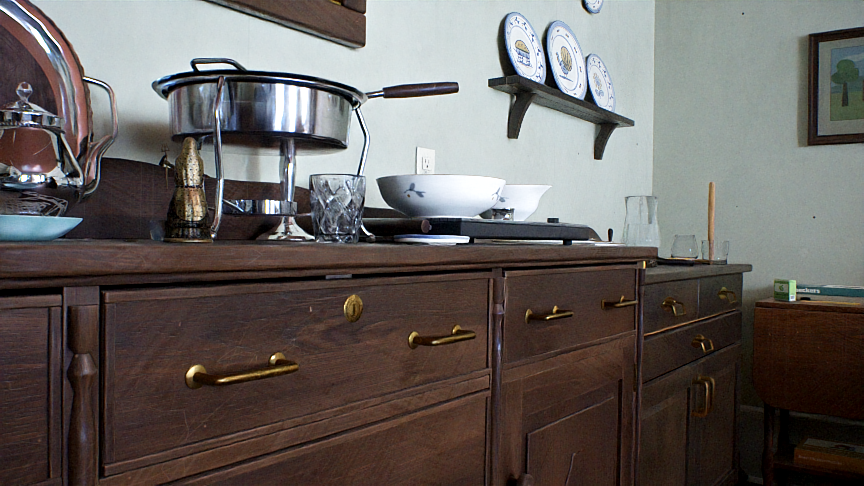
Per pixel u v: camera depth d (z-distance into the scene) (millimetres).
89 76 1040
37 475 494
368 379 777
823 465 2307
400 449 824
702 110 2860
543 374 1110
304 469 702
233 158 1254
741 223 2768
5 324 476
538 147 2166
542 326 1103
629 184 2776
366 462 776
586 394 1263
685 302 1844
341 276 770
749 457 2728
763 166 2720
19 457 484
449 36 1778
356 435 757
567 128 2325
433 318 872
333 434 740
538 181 2169
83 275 509
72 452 509
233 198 1204
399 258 779
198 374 591
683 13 2906
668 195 2943
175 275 568
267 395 662
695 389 1934
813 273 2613
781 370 2292
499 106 1978
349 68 1488
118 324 542
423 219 1112
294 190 1223
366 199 1539
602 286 1289
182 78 861
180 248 559
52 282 489
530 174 2128
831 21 2577
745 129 2760
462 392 928
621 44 2689
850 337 2173
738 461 2362
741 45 2769
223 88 840
